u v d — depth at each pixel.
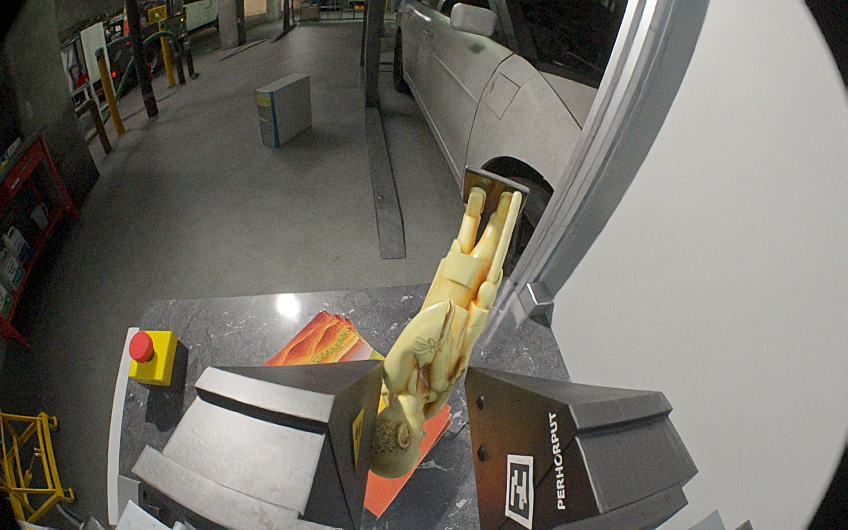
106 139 1.745
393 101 2.662
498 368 0.392
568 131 0.687
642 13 0.160
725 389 0.144
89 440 0.558
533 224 0.798
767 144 0.093
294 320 0.397
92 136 1.986
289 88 1.743
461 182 1.344
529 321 0.446
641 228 0.259
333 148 1.980
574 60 1.964
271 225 1.454
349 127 2.209
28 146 0.500
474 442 0.098
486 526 0.066
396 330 0.411
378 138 1.974
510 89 0.866
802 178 0.063
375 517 0.257
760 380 0.106
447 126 1.438
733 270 0.147
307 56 3.754
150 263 1.180
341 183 1.732
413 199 1.714
